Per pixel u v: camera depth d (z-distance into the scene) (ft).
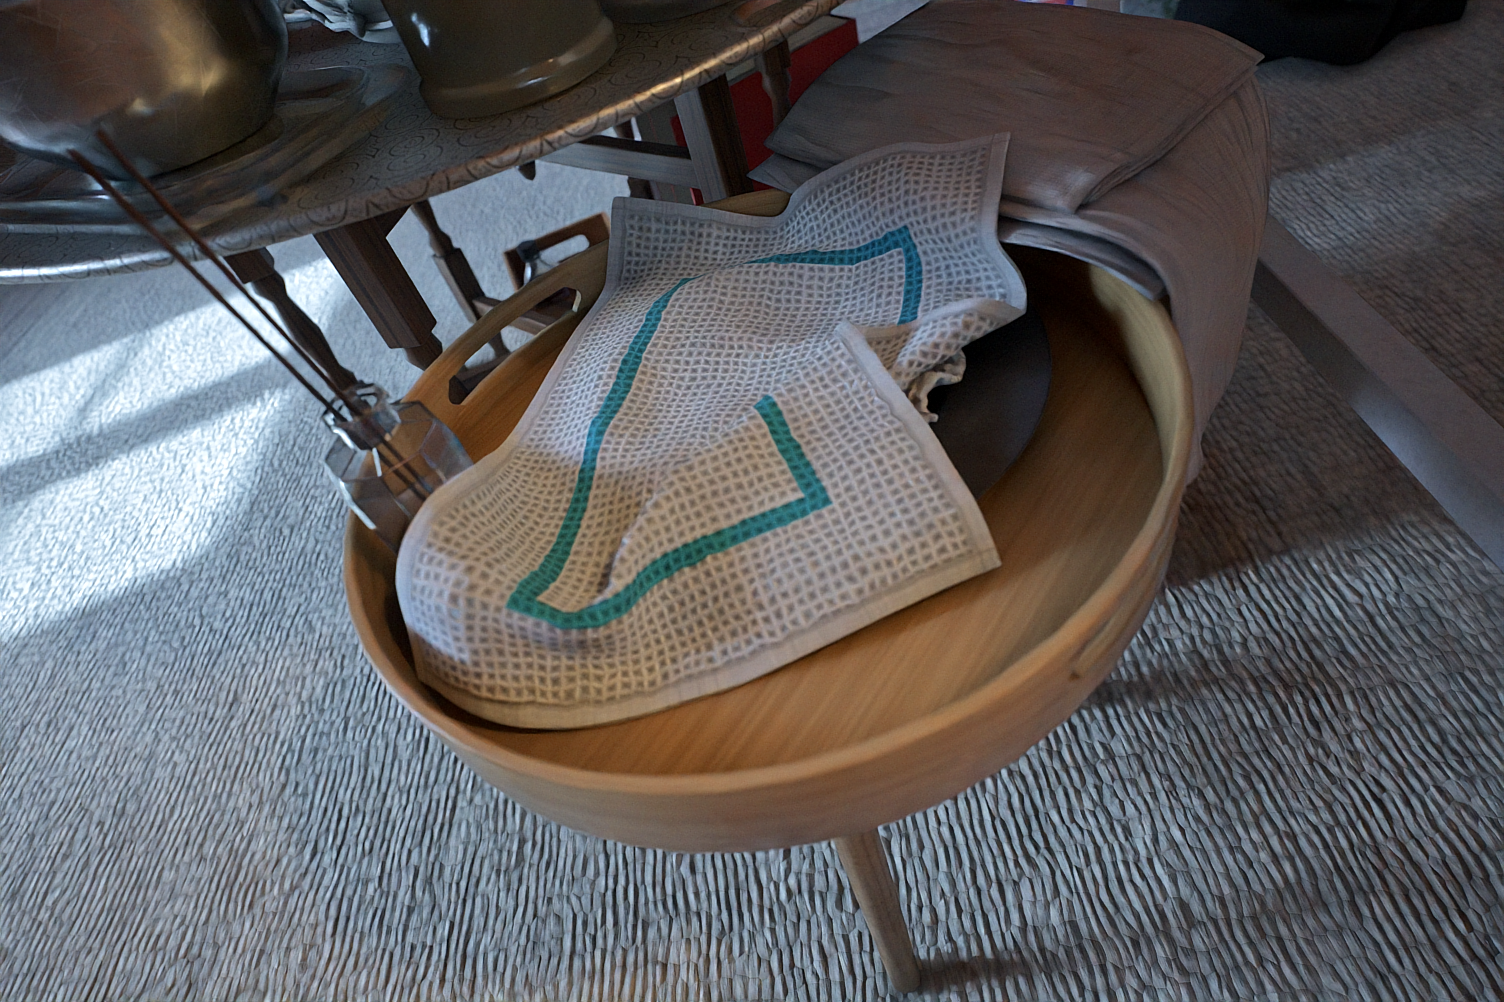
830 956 2.046
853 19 3.359
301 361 4.629
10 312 6.072
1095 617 0.996
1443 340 2.936
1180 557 2.582
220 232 1.396
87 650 3.401
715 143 2.108
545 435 1.596
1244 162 1.657
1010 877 2.078
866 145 1.765
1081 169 1.464
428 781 2.630
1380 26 4.105
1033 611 1.206
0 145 2.157
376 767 2.709
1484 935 1.798
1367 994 1.774
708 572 1.264
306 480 3.861
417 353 2.180
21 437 4.751
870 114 1.804
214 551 3.655
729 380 1.592
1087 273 1.530
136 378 4.929
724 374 1.604
